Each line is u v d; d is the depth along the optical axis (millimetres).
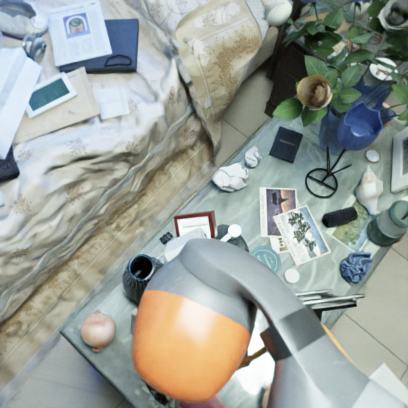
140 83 1640
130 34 1677
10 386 1654
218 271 420
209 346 408
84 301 1794
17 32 1651
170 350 402
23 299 1692
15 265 1482
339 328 1820
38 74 1590
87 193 1573
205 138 2020
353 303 883
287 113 918
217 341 412
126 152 1565
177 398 416
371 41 1699
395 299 1884
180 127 1810
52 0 1787
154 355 405
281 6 920
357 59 990
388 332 1826
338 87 959
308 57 919
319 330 405
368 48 1699
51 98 1554
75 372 1691
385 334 1822
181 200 2000
